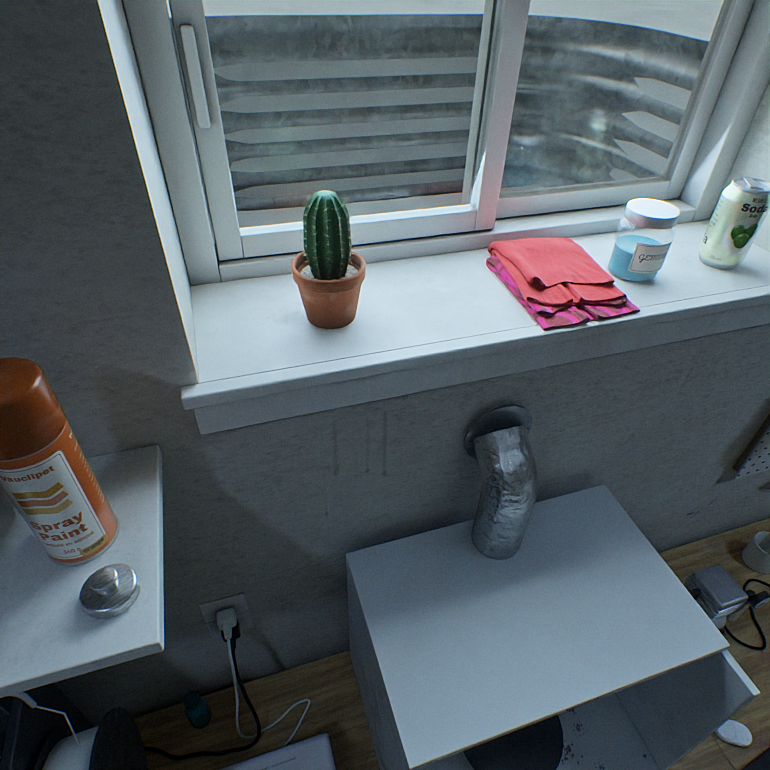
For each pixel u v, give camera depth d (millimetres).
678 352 836
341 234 603
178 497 695
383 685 717
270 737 979
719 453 1098
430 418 751
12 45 371
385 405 707
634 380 846
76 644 453
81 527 485
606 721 1005
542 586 818
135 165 440
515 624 772
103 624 467
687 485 1145
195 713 947
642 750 971
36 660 443
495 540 819
